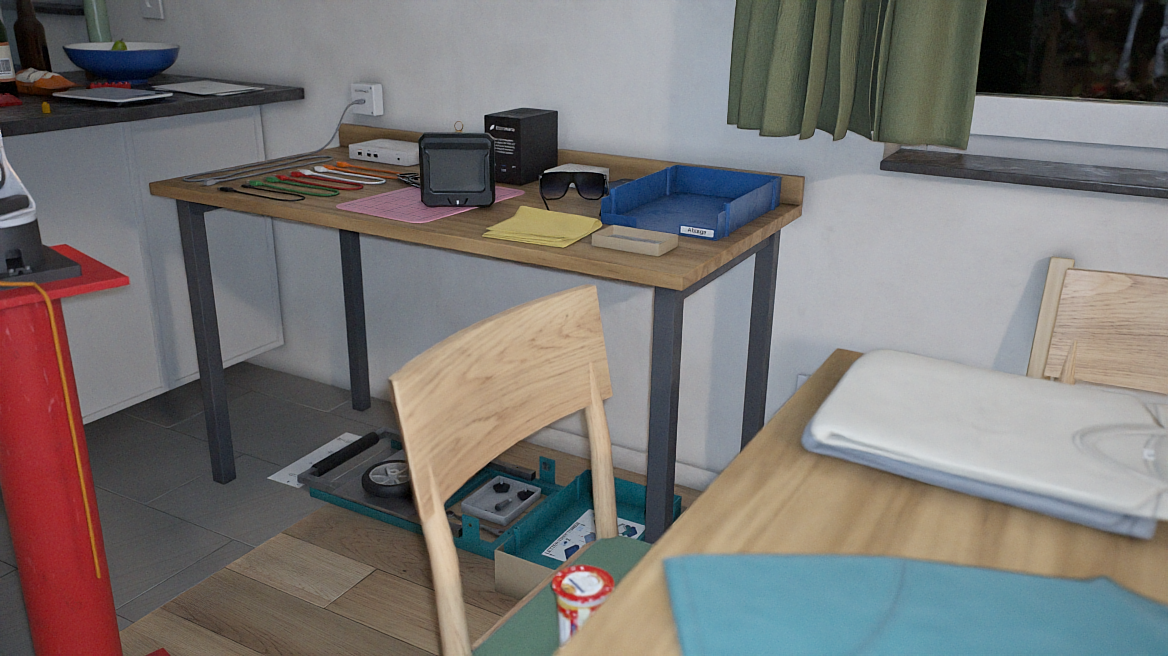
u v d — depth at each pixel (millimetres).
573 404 1328
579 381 1334
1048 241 1900
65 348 1376
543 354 1279
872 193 2038
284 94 2671
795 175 2081
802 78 1864
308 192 2100
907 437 987
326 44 2645
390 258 2760
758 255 2096
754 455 1023
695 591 789
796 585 800
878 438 979
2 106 2247
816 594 789
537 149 2253
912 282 2052
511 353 1229
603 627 752
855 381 1130
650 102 2225
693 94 2168
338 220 1934
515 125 2181
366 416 2833
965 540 877
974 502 941
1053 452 978
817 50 1795
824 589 796
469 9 2390
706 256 1699
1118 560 854
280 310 3047
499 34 2369
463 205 1993
